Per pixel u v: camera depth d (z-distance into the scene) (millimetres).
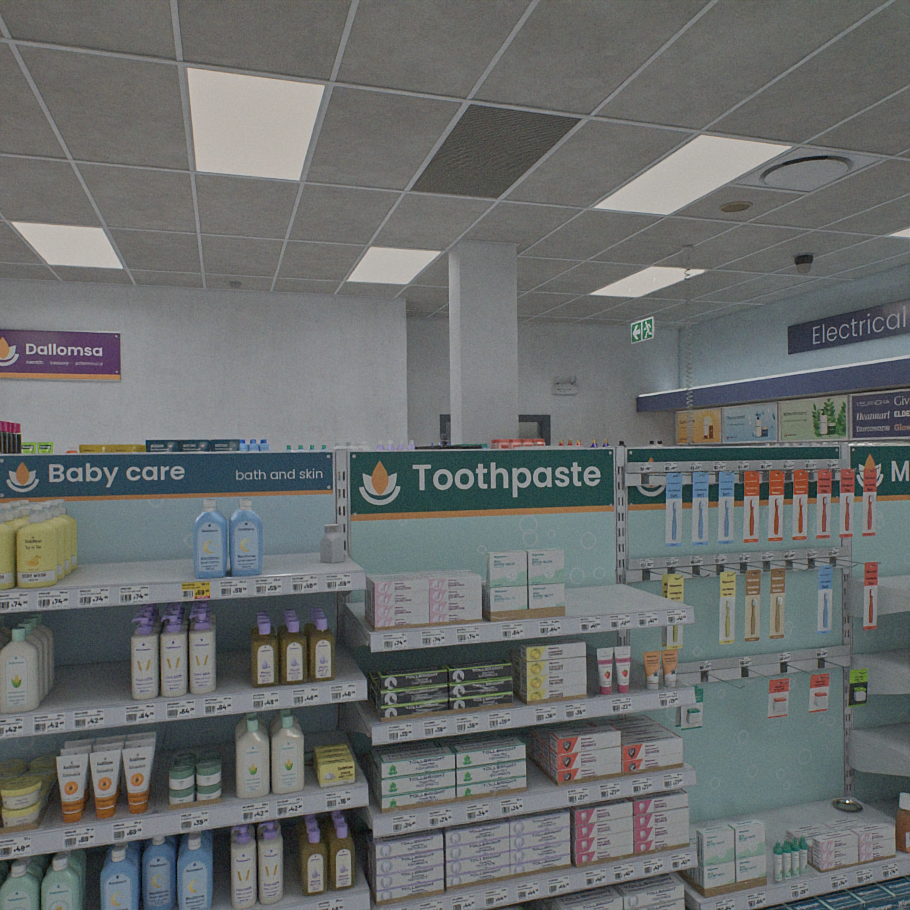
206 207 4757
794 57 3025
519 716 1904
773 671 2584
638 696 2006
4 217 4888
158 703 1657
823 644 2669
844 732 2697
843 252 6038
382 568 2206
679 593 2287
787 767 2622
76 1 2597
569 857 1973
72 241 5445
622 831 2013
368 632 1814
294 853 1965
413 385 8647
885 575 2752
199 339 7019
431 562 2249
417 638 1827
